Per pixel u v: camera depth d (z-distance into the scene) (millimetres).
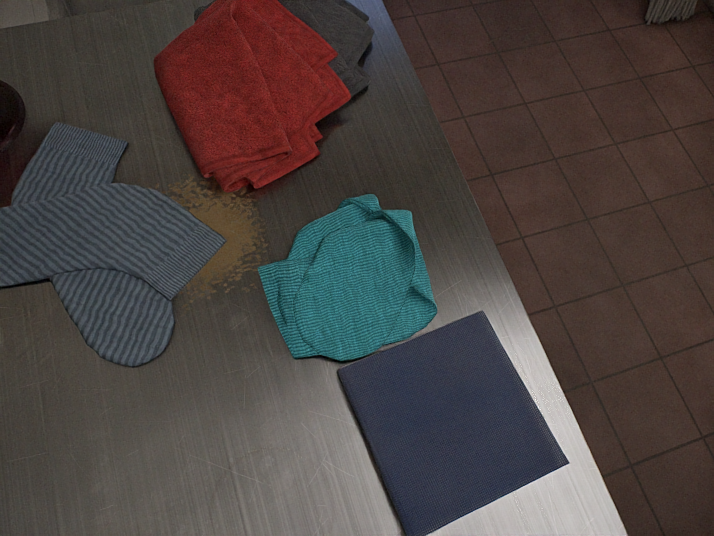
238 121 504
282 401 449
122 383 443
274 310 474
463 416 450
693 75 1834
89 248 474
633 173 1660
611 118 1732
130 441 427
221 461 427
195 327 465
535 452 443
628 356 1437
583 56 1821
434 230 520
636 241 1571
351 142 549
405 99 575
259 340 466
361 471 434
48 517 402
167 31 582
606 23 1889
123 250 476
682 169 1682
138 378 445
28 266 465
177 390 444
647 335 1464
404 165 544
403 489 422
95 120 533
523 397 459
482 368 465
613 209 1605
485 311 494
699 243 1587
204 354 457
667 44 1878
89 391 438
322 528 416
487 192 1588
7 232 475
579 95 1756
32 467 414
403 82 584
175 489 417
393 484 423
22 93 537
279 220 510
